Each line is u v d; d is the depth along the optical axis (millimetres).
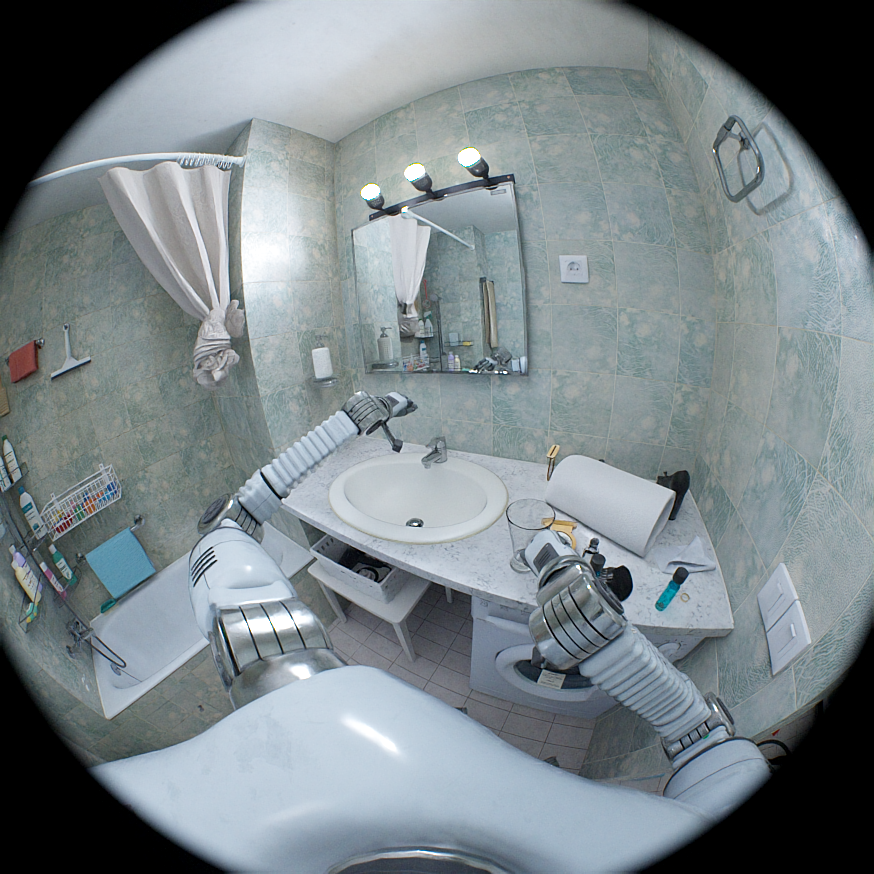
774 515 209
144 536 825
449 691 876
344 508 766
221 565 198
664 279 504
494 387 916
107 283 483
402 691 108
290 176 667
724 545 363
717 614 263
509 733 646
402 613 866
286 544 1198
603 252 569
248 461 1147
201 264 528
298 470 429
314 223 853
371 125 646
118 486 711
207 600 167
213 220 513
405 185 743
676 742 85
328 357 955
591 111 321
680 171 295
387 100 506
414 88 445
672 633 296
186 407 1041
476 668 752
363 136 687
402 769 53
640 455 731
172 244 448
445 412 1052
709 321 468
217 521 312
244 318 691
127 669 395
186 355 992
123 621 553
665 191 367
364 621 1261
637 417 700
